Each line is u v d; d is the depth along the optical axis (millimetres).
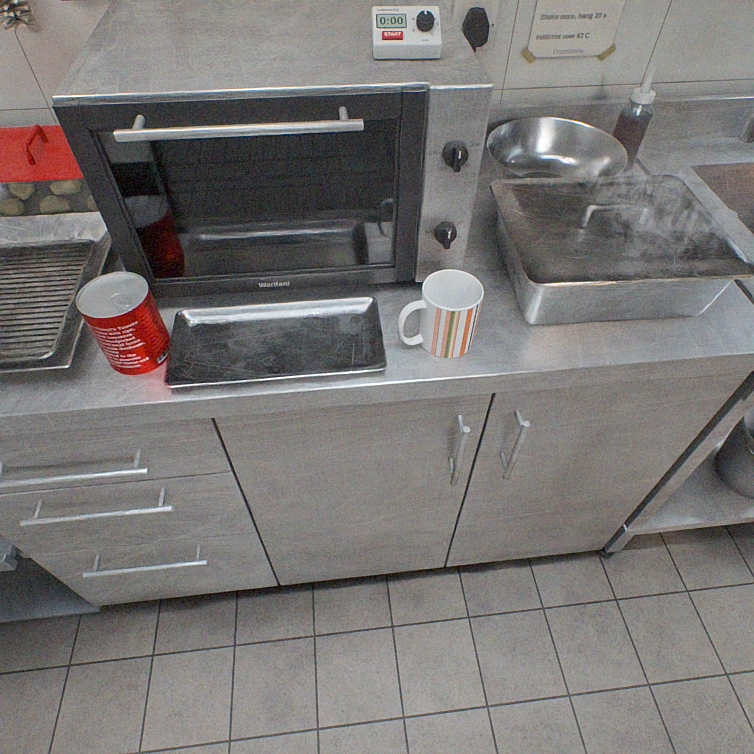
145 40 697
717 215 1004
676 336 792
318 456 891
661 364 769
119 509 951
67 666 1309
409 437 878
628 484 1114
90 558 1092
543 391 822
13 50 954
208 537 1081
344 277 812
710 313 824
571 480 1069
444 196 726
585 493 1123
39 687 1280
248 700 1266
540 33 1027
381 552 1245
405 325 802
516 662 1323
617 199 844
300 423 813
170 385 702
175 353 745
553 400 844
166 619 1380
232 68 641
